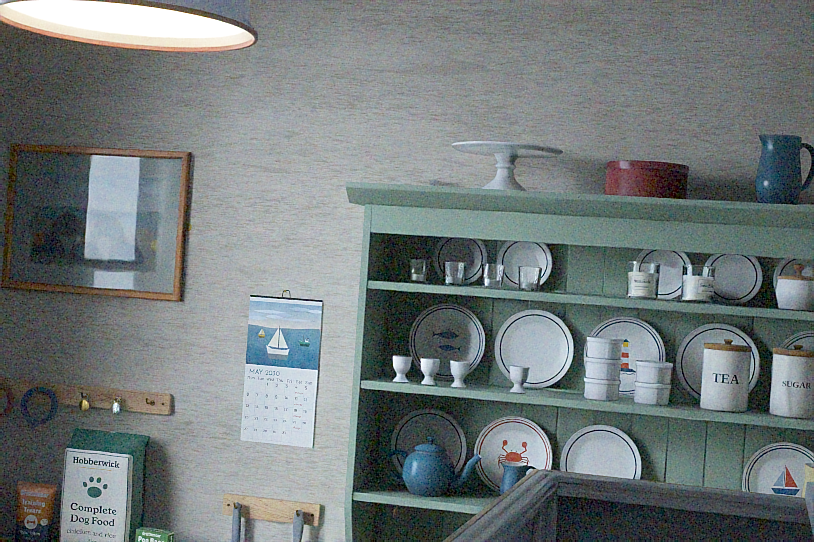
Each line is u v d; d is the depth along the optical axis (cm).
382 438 336.2
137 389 357.5
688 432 317.0
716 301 315.7
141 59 358.2
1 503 367.6
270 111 348.7
